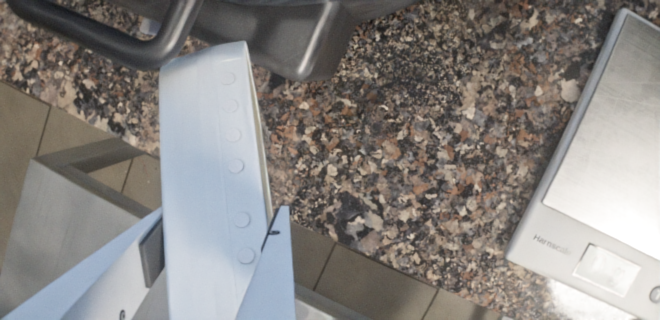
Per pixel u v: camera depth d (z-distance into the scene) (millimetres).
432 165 421
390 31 408
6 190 1488
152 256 172
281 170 436
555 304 427
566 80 398
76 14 197
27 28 442
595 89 378
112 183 1439
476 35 401
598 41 390
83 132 1425
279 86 425
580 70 395
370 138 423
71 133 1430
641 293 401
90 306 132
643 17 382
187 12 191
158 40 192
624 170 384
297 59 260
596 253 400
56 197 626
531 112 405
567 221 399
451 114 413
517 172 414
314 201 436
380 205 431
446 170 420
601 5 385
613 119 379
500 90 405
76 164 691
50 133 1439
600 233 397
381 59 412
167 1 263
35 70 448
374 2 290
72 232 631
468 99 409
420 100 414
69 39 198
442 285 435
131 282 159
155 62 194
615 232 392
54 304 123
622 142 381
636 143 379
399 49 409
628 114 377
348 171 429
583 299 423
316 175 433
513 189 416
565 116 402
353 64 415
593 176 387
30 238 641
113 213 620
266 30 260
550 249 404
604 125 380
